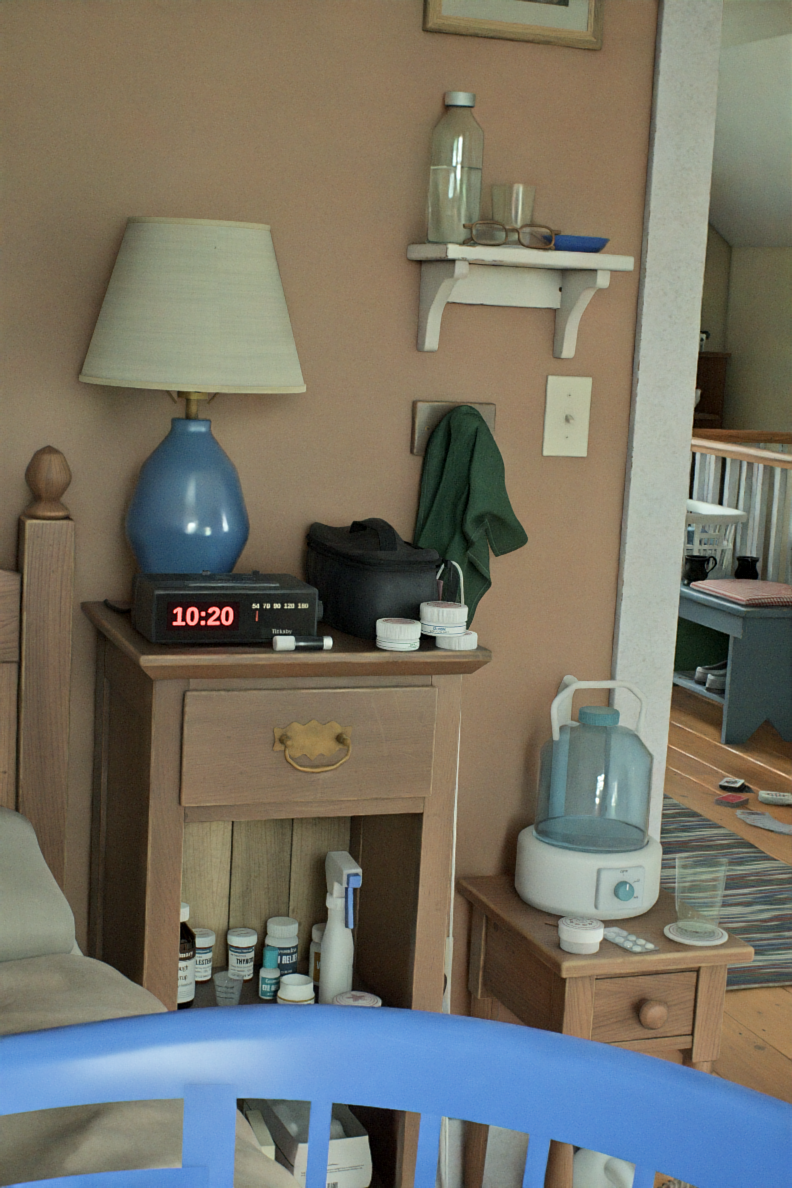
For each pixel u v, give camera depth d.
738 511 6.512
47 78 2.318
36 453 2.269
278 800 2.185
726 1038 3.526
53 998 1.747
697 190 2.630
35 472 2.258
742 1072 3.367
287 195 2.448
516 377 2.601
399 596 2.244
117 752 2.351
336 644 2.208
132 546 2.293
